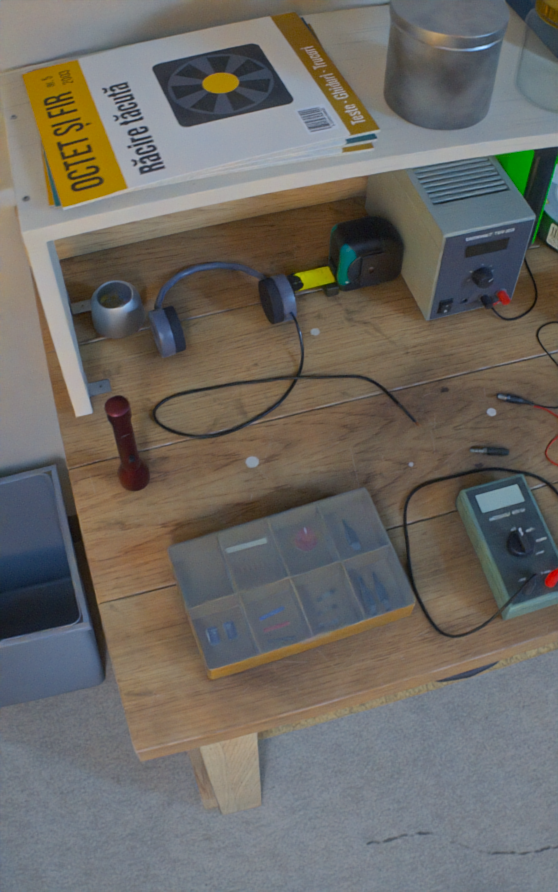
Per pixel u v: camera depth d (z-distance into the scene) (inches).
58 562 68.27
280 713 34.13
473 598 36.45
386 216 43.91
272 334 42.79
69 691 65.61
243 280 44.38
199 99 32.92
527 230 39.36
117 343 42.51
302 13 37.97
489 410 40.83
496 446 39.92
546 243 45.64
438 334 42.88
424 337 42.78
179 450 39.73
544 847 60.18
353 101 32.90
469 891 58.74
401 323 43.17
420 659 35.20
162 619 35.97
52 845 60.20
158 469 39.27
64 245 44.30
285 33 35.13
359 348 42.43
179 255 45.18
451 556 37.36
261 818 61.58
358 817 61.62
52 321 34.95
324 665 35.09
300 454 39.67
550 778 62.77
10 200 42.34
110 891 58.67
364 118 32.41
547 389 41.42
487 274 40.44
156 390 41.24
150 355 42.18
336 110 32.62
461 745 64.19
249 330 42.89
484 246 39.41
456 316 43.42
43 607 69.17
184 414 40.63
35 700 65.61
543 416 40.70
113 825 61.11
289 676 34.86
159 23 36.48
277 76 33.63
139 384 41.39
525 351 42.46
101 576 36.83
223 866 59.80
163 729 33.76
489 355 42.32
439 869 59.62
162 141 31.73
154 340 42.60
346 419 40.55
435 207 38.91
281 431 40.23
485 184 39.72
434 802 62.10
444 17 29.54
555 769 63.10
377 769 63.38
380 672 34.95
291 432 40.21
